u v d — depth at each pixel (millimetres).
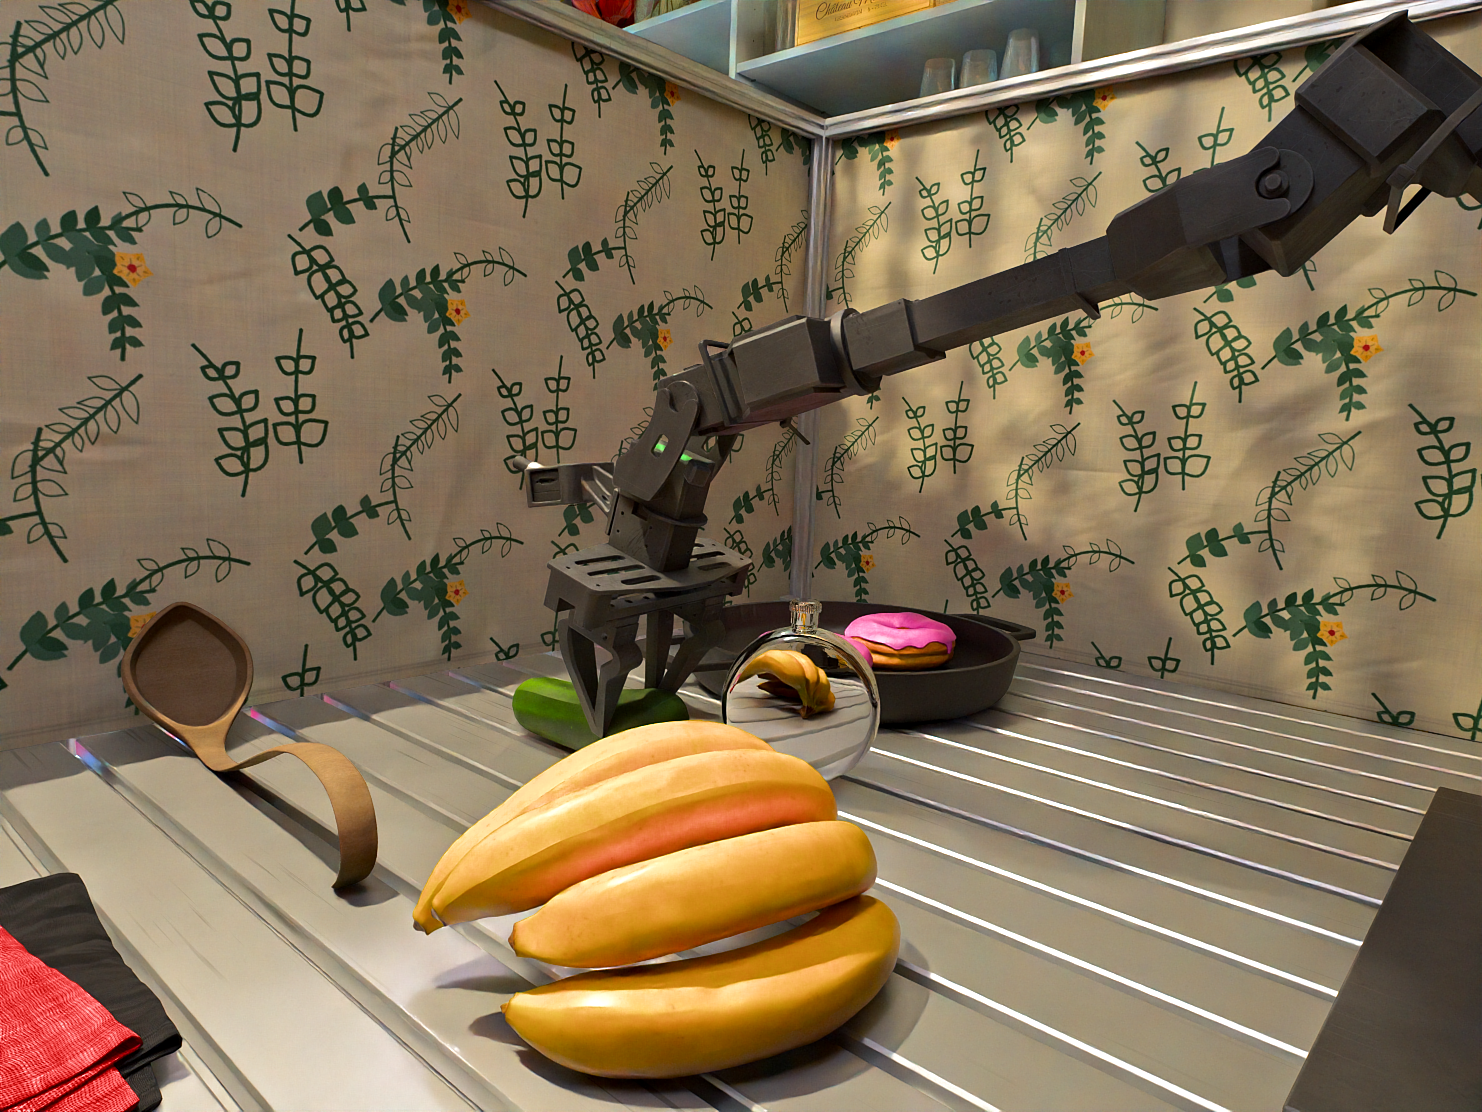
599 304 913
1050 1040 363
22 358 586
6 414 584
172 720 603
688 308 1001
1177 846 542
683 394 535
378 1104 309
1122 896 472
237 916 419
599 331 917
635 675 844
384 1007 365
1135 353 908
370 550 769
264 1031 343
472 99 790
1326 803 608
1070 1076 337
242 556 696
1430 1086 299
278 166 684
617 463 562
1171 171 876
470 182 798
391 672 795
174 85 630
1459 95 347
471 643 850
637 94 918
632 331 947
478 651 856
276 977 375
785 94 2146
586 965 327
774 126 1067
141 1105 296
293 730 665
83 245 603
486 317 823
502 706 738
